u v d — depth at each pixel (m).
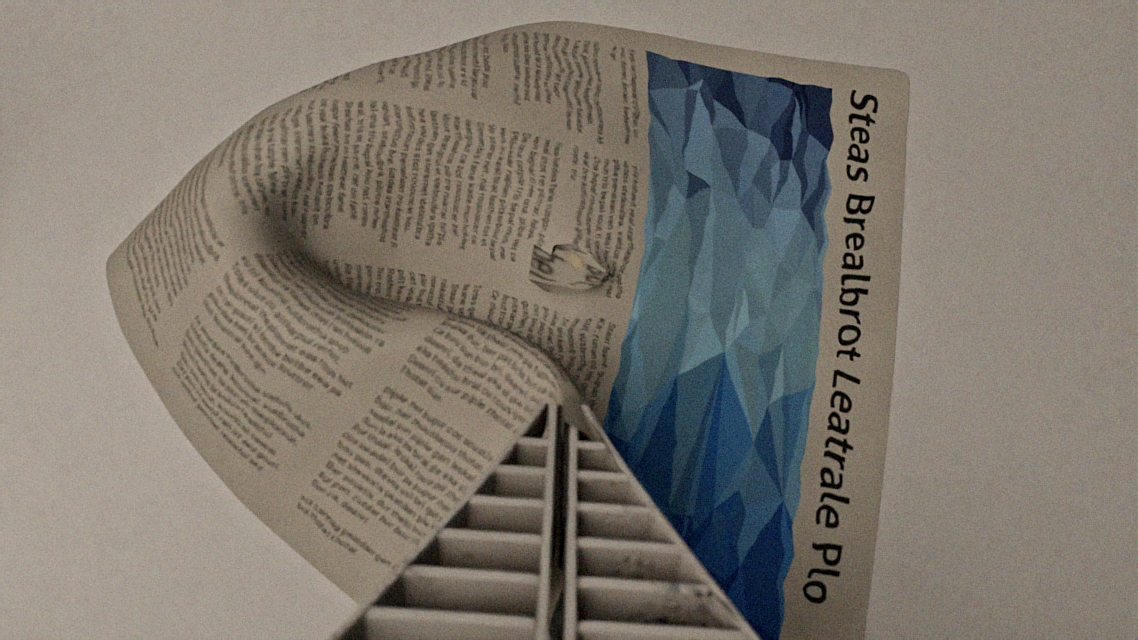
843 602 0.261
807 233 0.278
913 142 0.290
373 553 0.215
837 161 0.286
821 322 0.274
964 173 0.289
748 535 0.264
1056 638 0.263
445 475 0.209
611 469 0.179
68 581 0.254
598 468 0.183
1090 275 0.284
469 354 0.207
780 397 0.268
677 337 0.257
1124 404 0.277
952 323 0.279
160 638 0.252
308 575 0.257
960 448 0.272
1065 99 0.295
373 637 0.142
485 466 0.208
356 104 0.233
